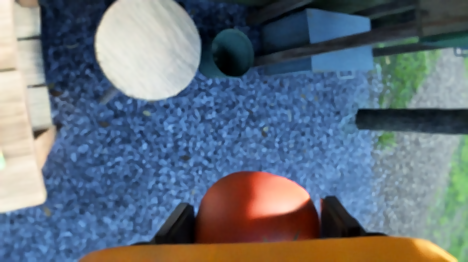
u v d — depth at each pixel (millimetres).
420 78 2512
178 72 782
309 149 1748
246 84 1459
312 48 1088
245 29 1428
